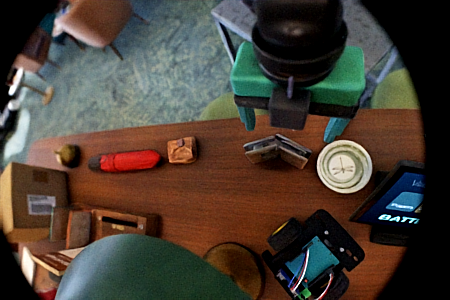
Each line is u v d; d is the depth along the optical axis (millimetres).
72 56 2576
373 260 293
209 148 454
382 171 308
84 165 609
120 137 570
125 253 133
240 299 107
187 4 1877
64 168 651
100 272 125
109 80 2075
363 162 321
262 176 397
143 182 505
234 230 396
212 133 459
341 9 99
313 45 113
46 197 535
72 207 530
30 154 781
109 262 131
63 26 1542
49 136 2356
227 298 107
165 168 488
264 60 133
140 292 108
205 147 458
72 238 439
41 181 539
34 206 490
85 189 586
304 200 359
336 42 116
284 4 95
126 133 563
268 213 378
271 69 135
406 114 313
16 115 3068
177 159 453
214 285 112
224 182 424
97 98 2091
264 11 103
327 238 293
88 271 131
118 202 524
